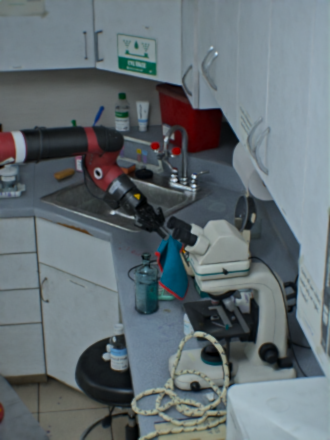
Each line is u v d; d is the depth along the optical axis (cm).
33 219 364.5
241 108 236.3
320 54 163.0
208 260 232.2
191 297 292.9
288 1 183.1
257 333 247.4
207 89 319.4
